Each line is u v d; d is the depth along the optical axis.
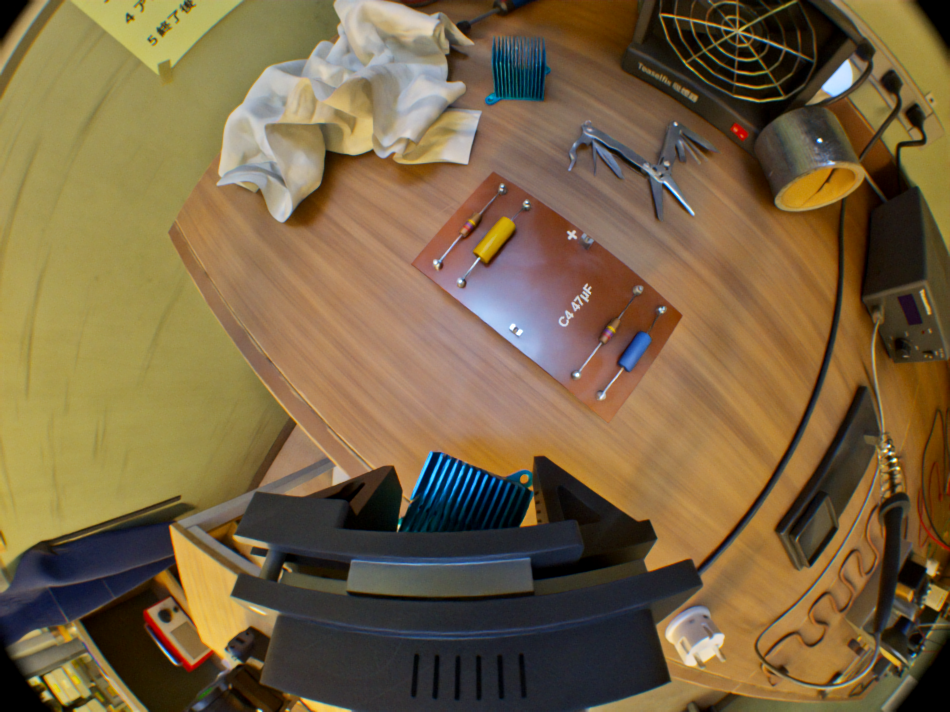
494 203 0.164
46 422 0.169
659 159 0.194
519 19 0.224
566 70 0.212
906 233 0.094
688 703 0.691
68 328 0.187
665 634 0.166
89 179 0.140
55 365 0.177
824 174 0.141
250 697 0.151
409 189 0.217
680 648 0.140
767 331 0.179
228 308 0.230
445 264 0.165
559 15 0.220
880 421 0.146
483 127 0.215
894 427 0.139
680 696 0.714
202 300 0.409
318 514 0.069
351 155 0.227
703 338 0.186
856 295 0.163
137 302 0.290
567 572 0.065
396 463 0.203
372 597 0.054
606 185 0.201
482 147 0.214
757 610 0.153
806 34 0.065
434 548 0.061
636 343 0.143
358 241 0.218
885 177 0.128
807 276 0.175
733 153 0.190
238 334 0.226
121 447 0.347
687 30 0.149
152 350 0.354
